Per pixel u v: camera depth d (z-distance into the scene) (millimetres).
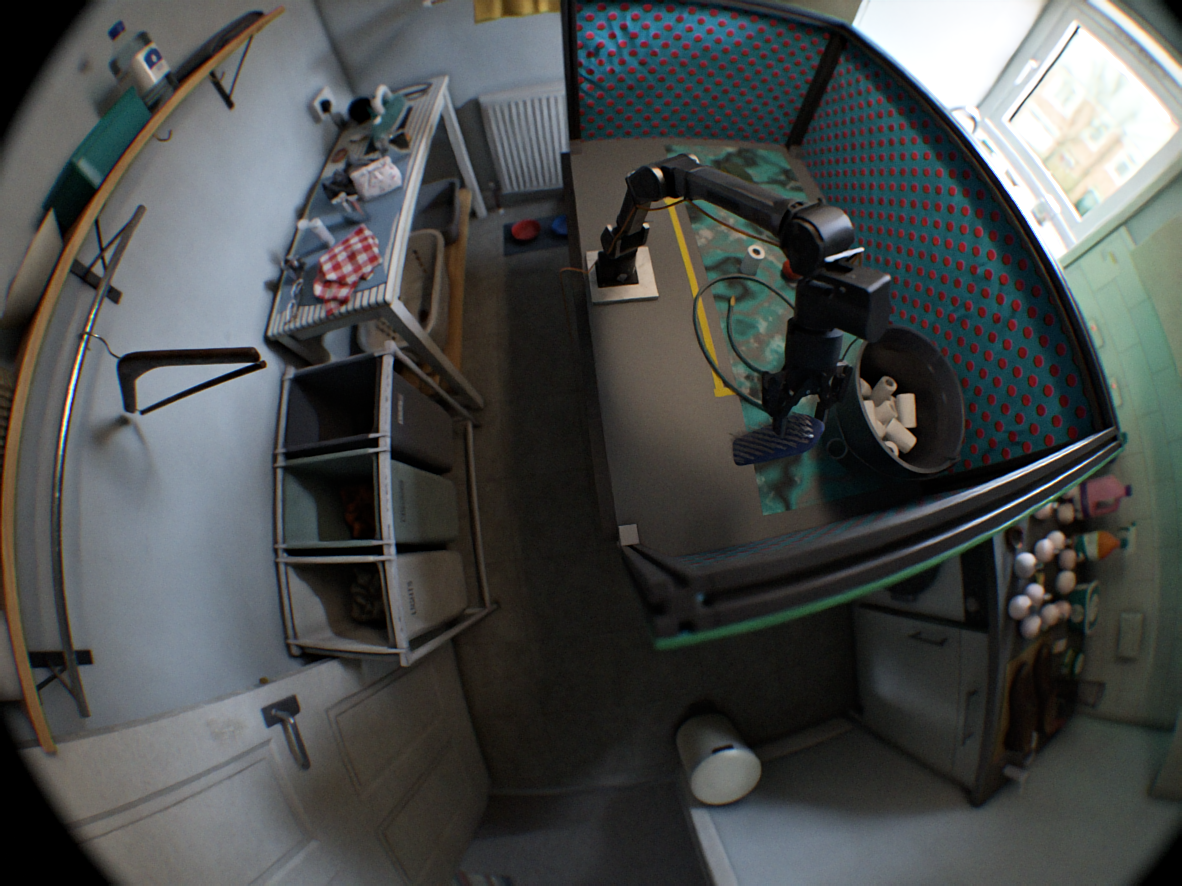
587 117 983
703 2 588
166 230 359
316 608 760
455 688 1247
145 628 267
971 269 595
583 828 1152
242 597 560
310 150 831
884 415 760
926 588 975
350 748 578
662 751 1284
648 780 1240
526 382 1661
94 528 208
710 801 925
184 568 413
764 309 929
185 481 462
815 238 341
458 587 1125
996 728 523
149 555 329
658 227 982
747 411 856
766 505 805
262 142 593
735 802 953
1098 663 477
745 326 912
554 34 1015
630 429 835
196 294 491
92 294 200
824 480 824
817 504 810
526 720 1298
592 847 1119
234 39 228
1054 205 625
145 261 321
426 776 813
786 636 1432
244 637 525
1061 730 479
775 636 1431
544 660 1374
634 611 1443
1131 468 486
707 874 638
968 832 380
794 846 648
